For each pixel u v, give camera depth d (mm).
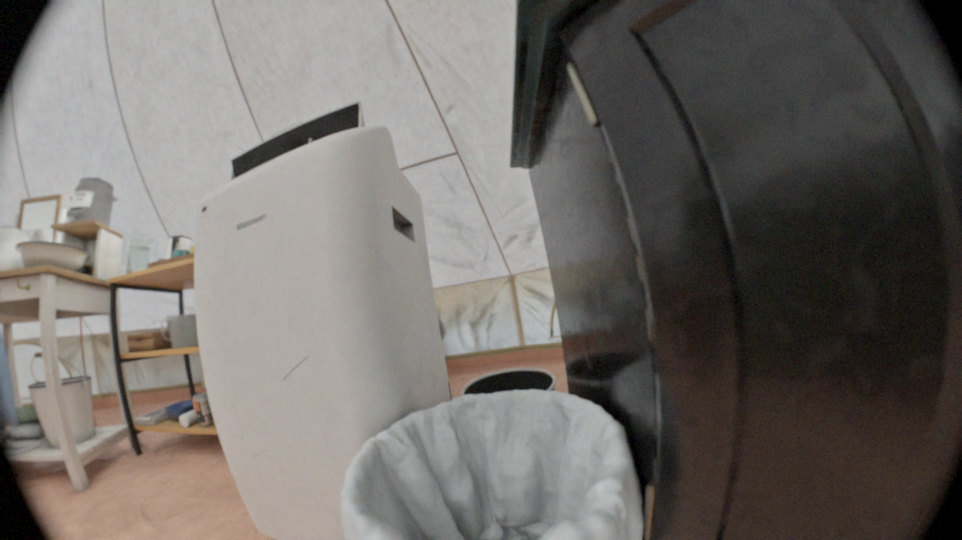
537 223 1148
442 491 267
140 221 654
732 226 101
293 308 274
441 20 573
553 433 290
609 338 225
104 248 391
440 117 851
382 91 750
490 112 797
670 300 127
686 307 119
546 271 1402
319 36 566
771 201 83
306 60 613
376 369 284
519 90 259
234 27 449
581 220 252
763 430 83
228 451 259
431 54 666
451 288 1557
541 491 286
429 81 747
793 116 64
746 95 81
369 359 280
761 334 90
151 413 468
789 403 74
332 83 694
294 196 288
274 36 521
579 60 152
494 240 1309
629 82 127
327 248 279
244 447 259
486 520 295
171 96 472
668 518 113
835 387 55
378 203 350
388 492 209
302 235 282
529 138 344
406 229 525
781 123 70
